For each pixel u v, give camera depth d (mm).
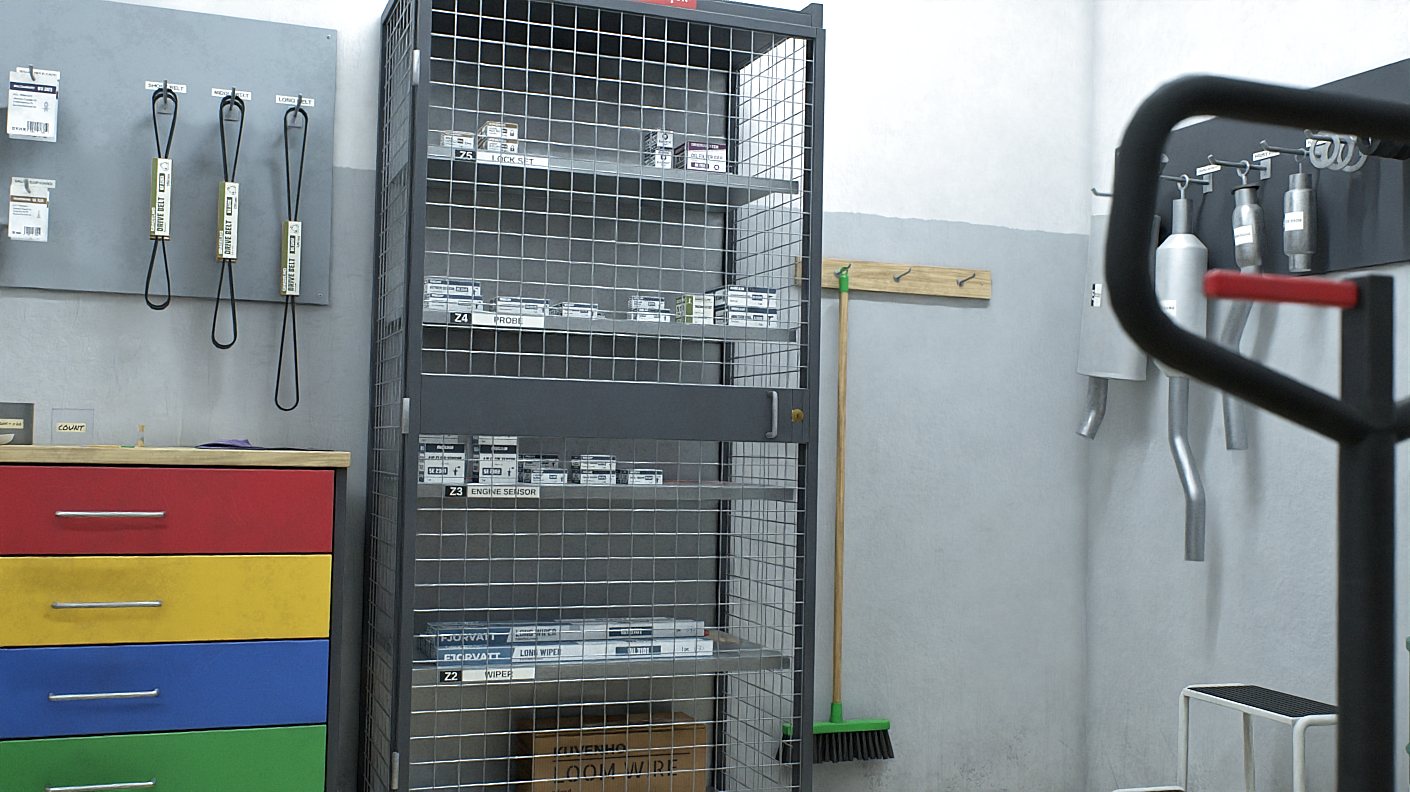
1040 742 3878
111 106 3038
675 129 3515
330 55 3212
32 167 2978
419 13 2754
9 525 2504
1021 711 3859
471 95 3327
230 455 2643
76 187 3008
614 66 3460
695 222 3527
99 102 3030
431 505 3264
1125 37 3875
